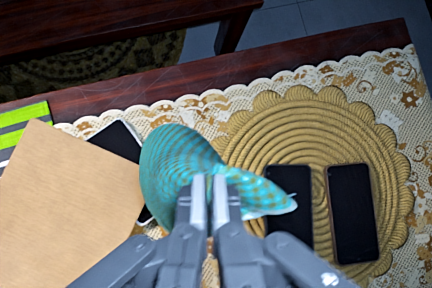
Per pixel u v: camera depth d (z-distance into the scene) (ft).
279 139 1.956
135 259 0.451
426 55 4.844
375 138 2.011
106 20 2.991
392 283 1.965
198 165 0.726
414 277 1.980
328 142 1.982
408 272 1.980
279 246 0.463
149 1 3.040
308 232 1.892
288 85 2.023
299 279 0.431
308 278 0.424
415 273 1.983
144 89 1.952
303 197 1.908
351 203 1.928
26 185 1.825
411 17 4.882
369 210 1.933
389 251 1.954
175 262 0.447
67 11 2.970
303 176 1.919
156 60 4.477
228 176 0.644
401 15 4.870
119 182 1.843
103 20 2.989
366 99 2.057
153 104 1.945
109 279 0.426
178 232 0.489
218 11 3.096
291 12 4.724
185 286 0.398
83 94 1.920
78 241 1.806
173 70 1.976
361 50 2.086
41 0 2.960
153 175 0.901
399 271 1.976
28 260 1.742
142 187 1.089
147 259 0.461
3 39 2.901
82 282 0.423
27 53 2.986
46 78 4.337
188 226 0.491
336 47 2.074
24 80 4.312
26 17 2.935
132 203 1.839
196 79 1.983
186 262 0.446
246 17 3.461
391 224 1.967
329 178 1.931
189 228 0.488
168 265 0.424
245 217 0.698
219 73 1.997
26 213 1.812
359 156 1.992
